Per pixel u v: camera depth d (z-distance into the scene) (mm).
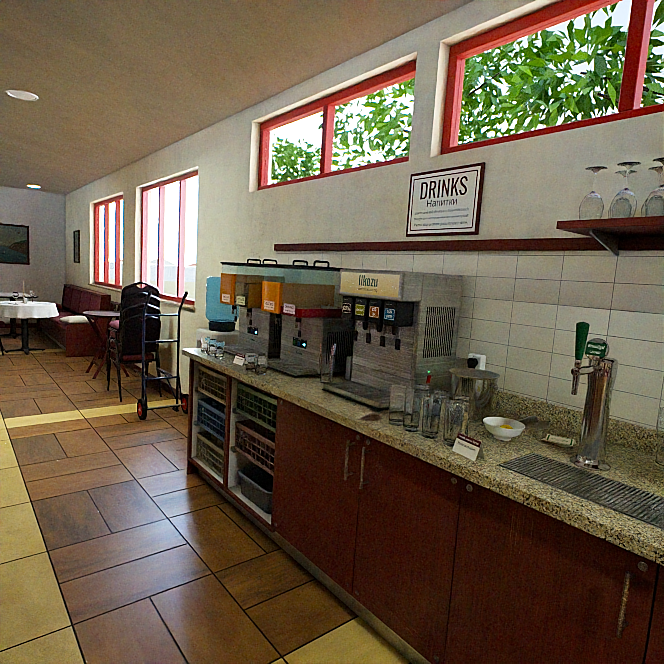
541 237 2008
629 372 1753
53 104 4116
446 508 1595
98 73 3373
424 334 2119
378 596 1866
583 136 1865
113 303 6959
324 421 2106
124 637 1873
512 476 1424
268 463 2605
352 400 2152
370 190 2807
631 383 1749
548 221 1983
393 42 2632
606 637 1211
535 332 2031
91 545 2463
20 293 8831
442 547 1613
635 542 1113
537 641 1356
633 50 1788
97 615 1981
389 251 2688
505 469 1475
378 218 2761
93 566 2295
